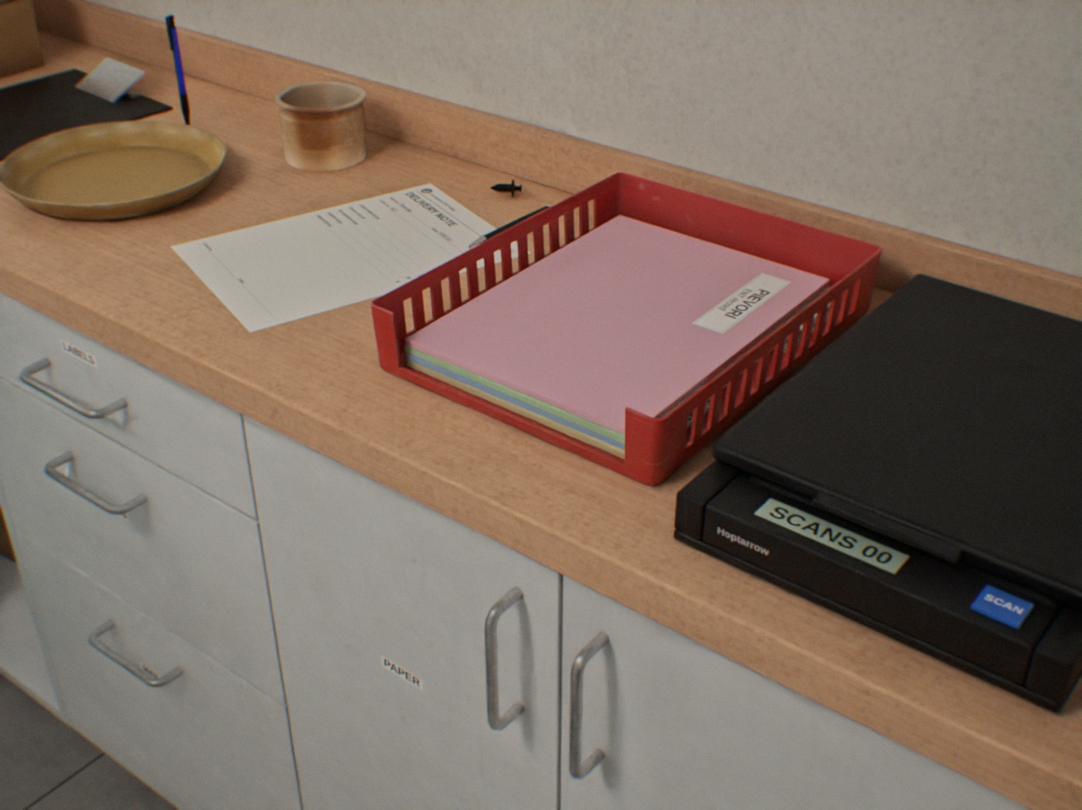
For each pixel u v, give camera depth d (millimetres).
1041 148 1089
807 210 1237
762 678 885
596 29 1321
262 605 1297
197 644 1434
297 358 1119
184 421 1232
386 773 1288
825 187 1235
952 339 1019
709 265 1198
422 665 1155
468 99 1475
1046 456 883
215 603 1361
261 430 1152
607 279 1174
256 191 1424
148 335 1155
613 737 1022
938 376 972
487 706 1047
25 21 1744
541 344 1075
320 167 1466
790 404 939
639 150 1354
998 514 829
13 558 2089
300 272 1257
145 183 1427
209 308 1196
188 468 1268
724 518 862
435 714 1178
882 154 1183
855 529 845
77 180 1435
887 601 805
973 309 1060
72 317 1228
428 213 1372
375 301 1073
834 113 1195
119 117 1611
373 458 1017
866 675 795
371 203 1395
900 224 1202
